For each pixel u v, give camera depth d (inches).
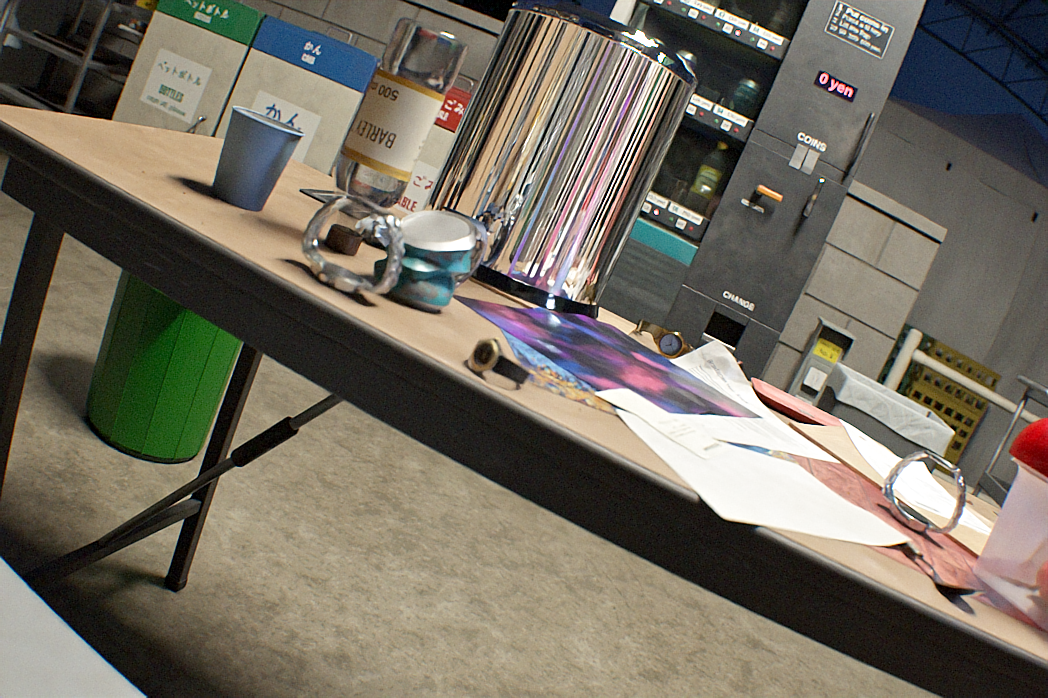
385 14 132.88
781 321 84.39
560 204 35.31
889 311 118.16
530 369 25.77
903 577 21.36
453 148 37.60
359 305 24.25
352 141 28.70
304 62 105.50
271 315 24.20
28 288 27.46
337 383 23.86
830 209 82.25
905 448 90.80
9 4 121.37
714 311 88.35
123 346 61.50
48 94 130.57
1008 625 20.81
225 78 108.51
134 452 63.42
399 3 132.17
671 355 38.76
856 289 119.14
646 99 35.02
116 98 146.92
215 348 63.37
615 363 31.74
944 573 23.39
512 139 35.21
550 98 34.61
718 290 85.69
